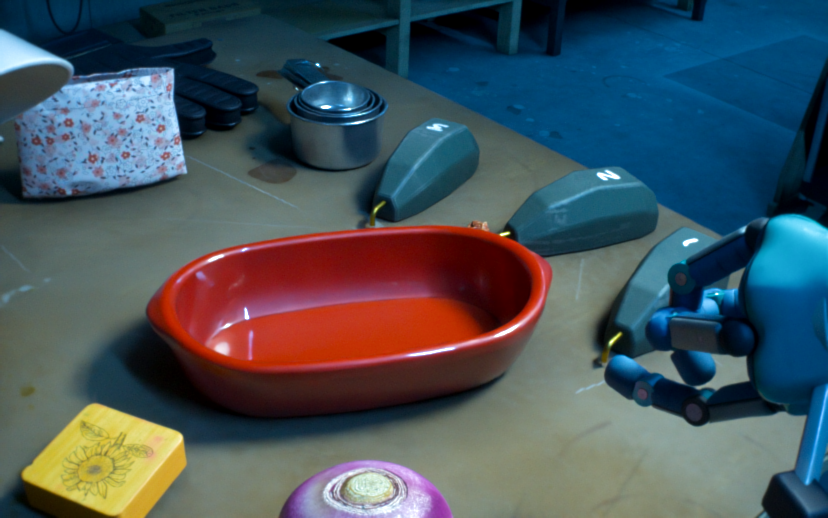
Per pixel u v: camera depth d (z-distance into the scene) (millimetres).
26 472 453
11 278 650
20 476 486
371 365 511
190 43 979
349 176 806
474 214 758
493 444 531
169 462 475
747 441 538
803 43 3851
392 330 612
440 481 504
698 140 2875
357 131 791
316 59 1050
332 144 793
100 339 595
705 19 4032
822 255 349
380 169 819
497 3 3291
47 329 601
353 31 2933
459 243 635
